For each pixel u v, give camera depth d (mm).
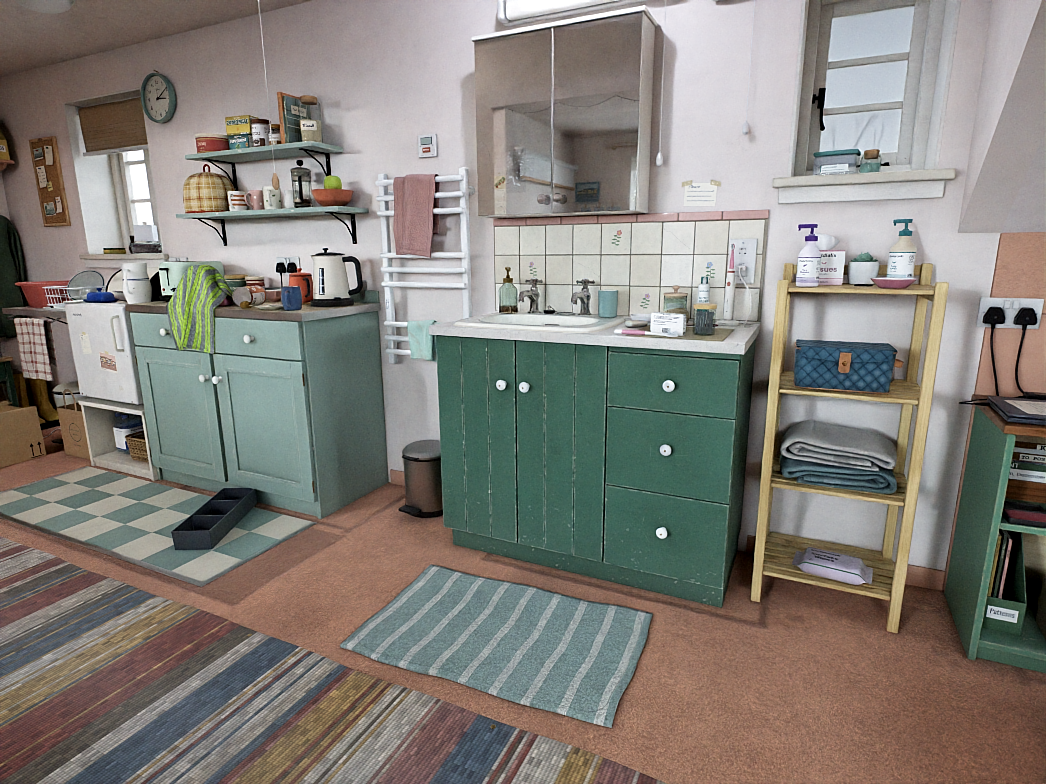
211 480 2887
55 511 2687
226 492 2726
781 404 2120
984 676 1612
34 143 3686
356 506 2718
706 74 2010
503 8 2186
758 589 1948
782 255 2022
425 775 1318
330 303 2609
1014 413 1544
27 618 1898
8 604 1974
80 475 3119
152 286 3105
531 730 1444
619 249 2248
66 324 3952
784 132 1946
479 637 1783
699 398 1766
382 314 2804
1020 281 1763
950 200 1795
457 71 2395
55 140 3594
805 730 1437
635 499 1921
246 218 3056
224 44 2887
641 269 2228
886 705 1513
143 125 3339
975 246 1791
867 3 2017
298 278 2759
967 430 1894
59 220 3736
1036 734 1420
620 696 1538
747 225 2041
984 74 1668
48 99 3555
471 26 2332
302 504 2641
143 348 2853
